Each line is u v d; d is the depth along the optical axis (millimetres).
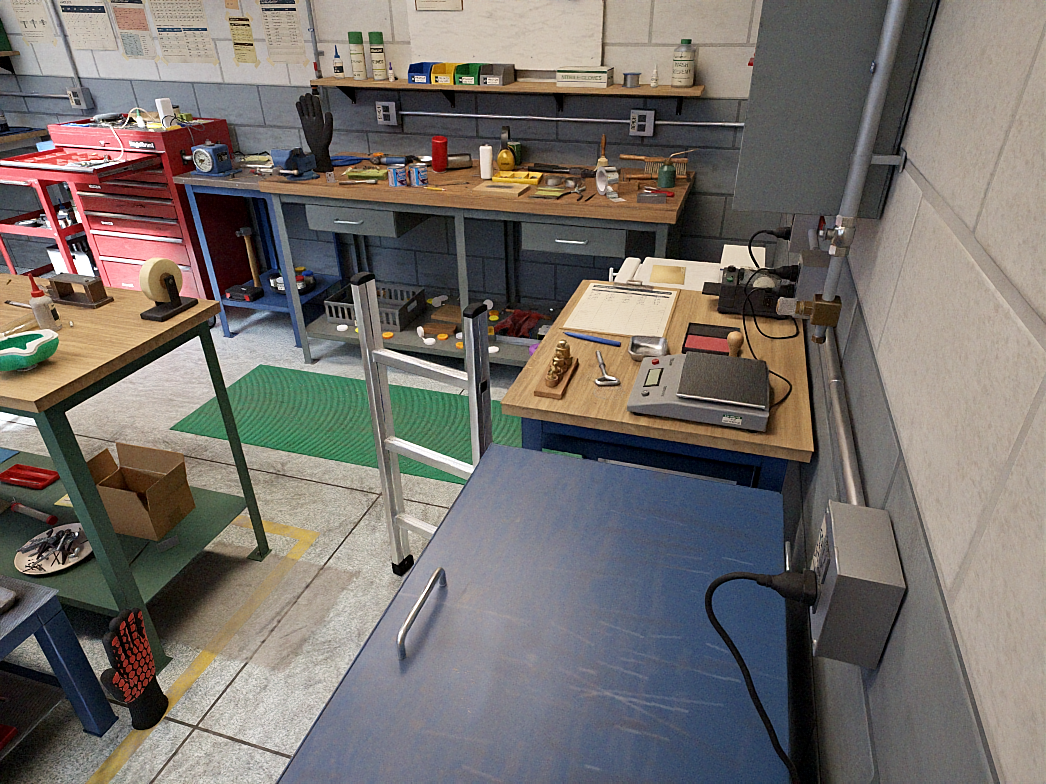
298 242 3895
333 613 2019
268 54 3401
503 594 887
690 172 3036
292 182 2928
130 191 3457
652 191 2692
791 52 829
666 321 1507
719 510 1029
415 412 2989
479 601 877
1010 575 392
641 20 2845
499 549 960
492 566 931
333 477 2595
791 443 1097
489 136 3270
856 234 1065
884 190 871
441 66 3091
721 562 935
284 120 3551
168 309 1736
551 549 959
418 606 827
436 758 698
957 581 470
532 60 3017
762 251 2021
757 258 1967
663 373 1234
